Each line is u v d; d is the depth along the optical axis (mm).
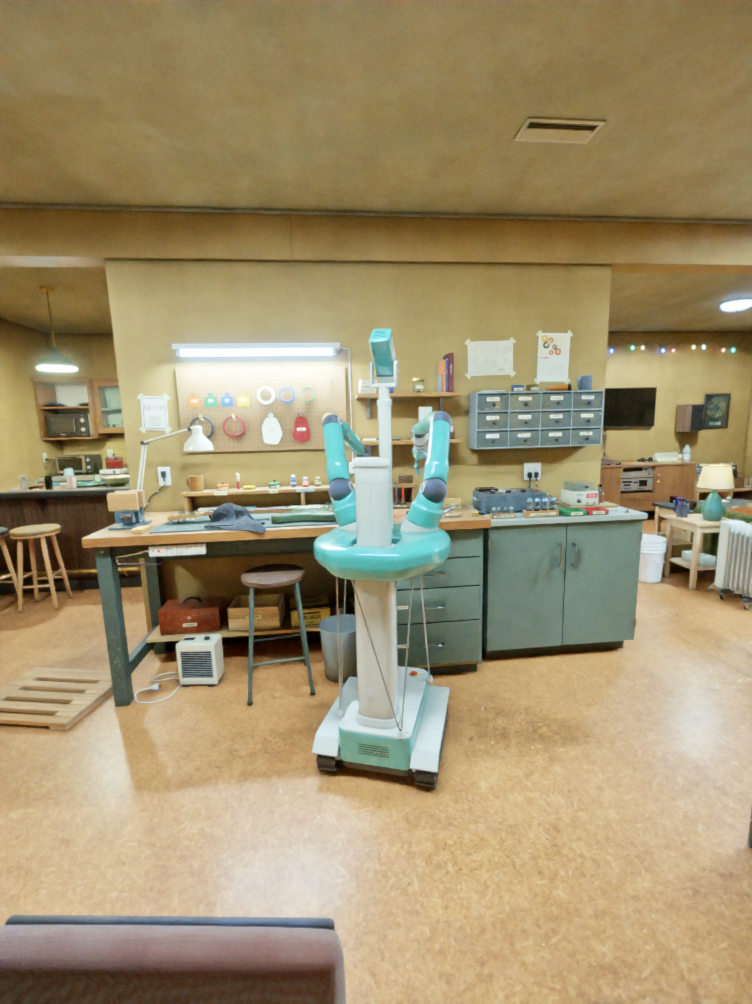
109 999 461
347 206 2634
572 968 1195
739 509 4146
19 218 2525
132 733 2177
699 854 1499
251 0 1359
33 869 1506
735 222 2941
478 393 2840
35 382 5410
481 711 2277
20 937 483
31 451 5317
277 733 2151
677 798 1723
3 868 1512
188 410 2797
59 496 3933
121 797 1795
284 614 2983
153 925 500
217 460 2885
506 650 2794
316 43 1516
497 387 3002
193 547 2283
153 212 2591
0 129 1900
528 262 2862
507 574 2639
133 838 1612
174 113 1831
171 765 1961
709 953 1220
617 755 1953
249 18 1418
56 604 3747
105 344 5796
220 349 2660
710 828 1593
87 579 4214
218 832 1627
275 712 2311
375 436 2967
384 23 1448
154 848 1571
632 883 1411
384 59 1589
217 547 2330
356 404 2922
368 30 1472
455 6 1395
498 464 3086
